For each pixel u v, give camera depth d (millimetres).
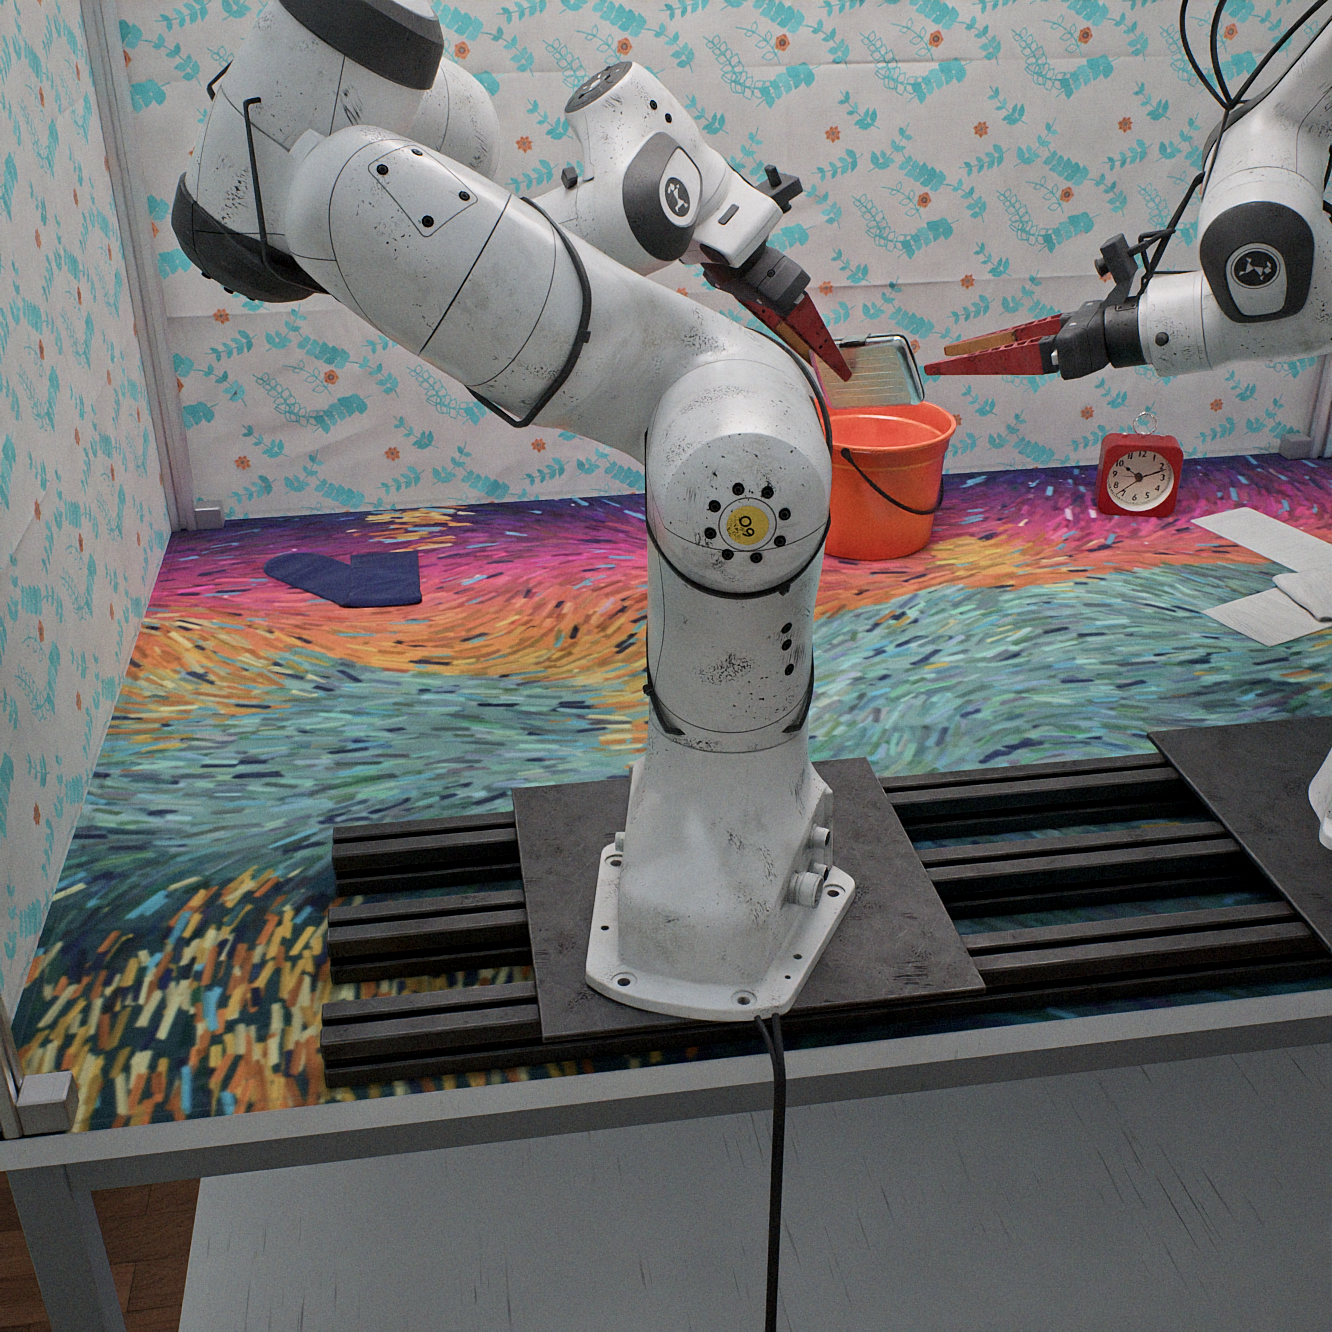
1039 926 1135
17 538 1154
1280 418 1990
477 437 1833
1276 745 1272
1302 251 1213
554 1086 1002
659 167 1234
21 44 1282
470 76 1078
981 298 1849
